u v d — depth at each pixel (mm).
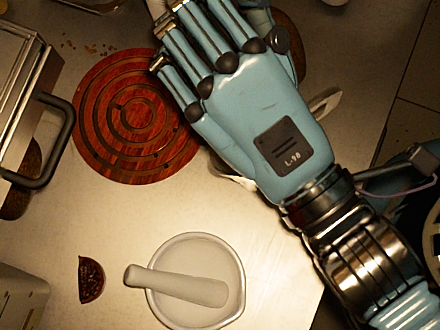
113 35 817
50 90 623
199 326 732
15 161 606
